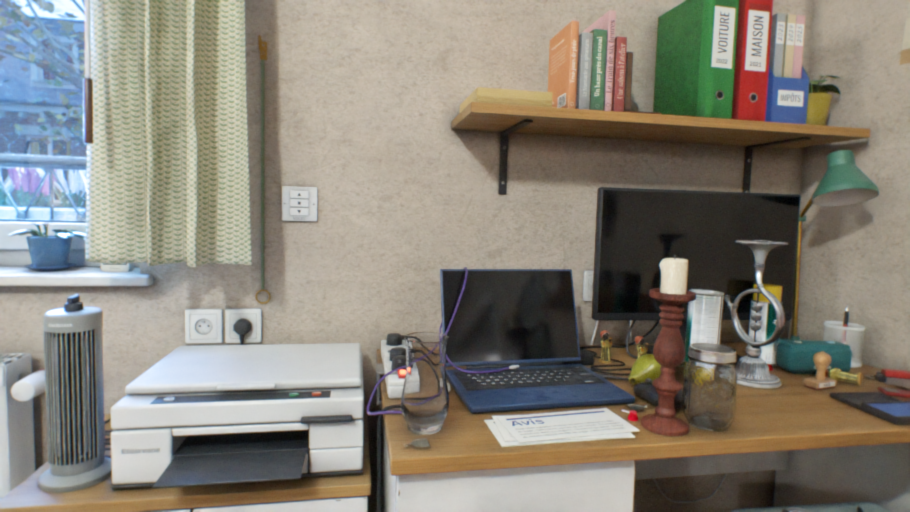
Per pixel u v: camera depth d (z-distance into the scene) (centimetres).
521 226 138.9
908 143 123.3
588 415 90.6
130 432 88.7
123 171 107.3
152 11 102.0
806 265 150.8
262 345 122.1
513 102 113.0
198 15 104.2
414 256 134.3
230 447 94.1
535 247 140.1
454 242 136.0
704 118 119.8
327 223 129.8
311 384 98.2
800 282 152.8
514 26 134.4
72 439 96.1
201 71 107.1
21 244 129.9
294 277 129.3
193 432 90.5
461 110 128.0
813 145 143.7
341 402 94.8
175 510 88.5
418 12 129.8
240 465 87.7
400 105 130.8
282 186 126.4
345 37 127.1
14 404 111.6
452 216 135.3
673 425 85.2
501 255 138.5
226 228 112.8
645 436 83.8
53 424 90.8
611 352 135.3
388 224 132.5
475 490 78.6
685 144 145.7
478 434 82.8
